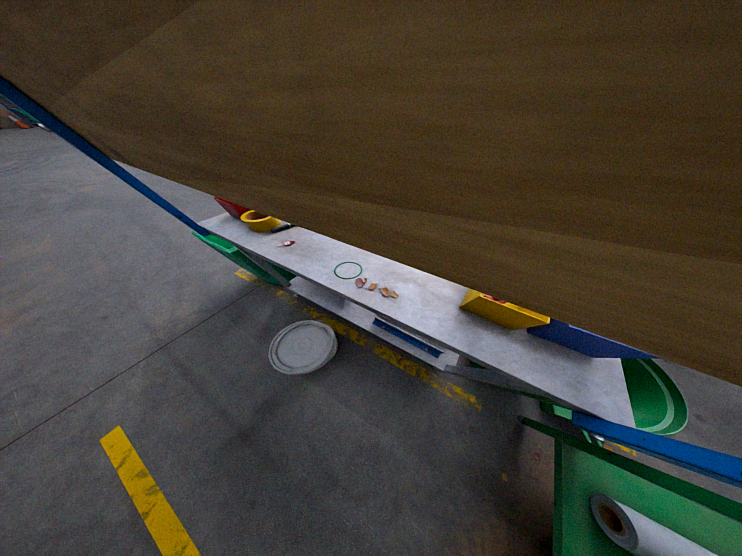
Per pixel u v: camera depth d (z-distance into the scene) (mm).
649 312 79
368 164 85
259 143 110
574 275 82
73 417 764
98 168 3110
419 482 649
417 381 876
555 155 53
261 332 1042
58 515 589
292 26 57
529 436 740
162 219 1927
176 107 120
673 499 507
